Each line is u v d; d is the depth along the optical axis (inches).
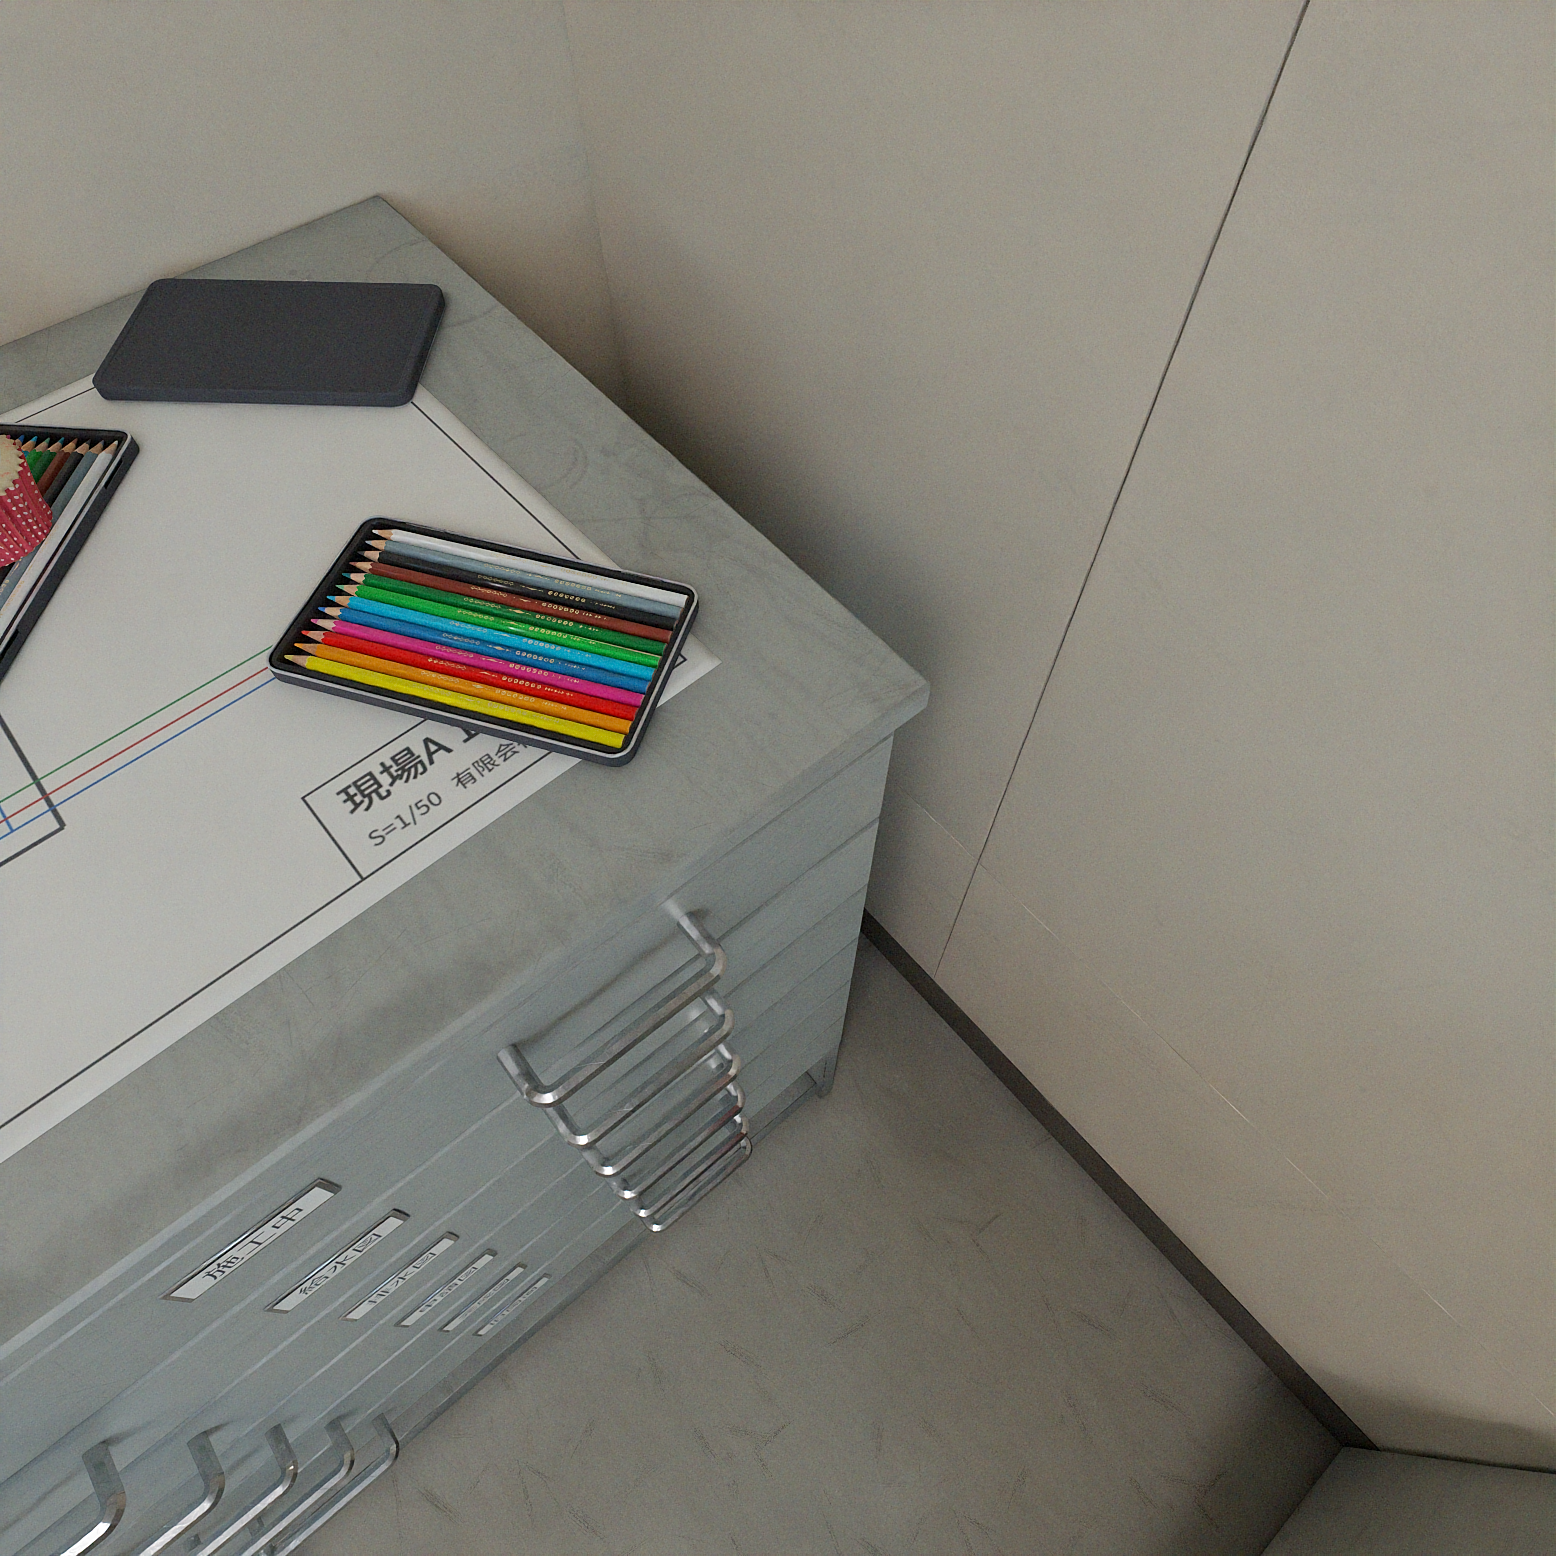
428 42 25.76
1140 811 27.20
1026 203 19.10
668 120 26.40
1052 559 24.24
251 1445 23.25
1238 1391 41.63
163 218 24.58
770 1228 44.95
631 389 37.39
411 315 23.82
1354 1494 36.49
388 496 21.26
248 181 25.23
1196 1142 35.72
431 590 19.34
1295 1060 28.06
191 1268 15.15
